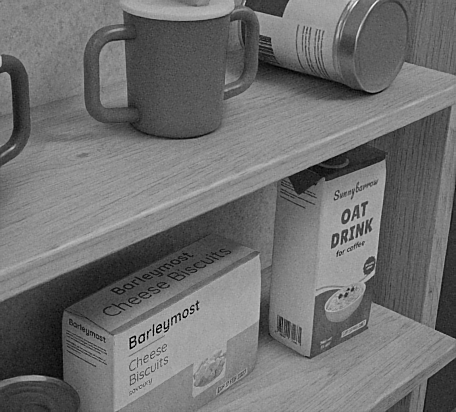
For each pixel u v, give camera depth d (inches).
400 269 46.91
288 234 37.58
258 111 32.69
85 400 32.57
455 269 47.93
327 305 38.19
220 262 35.08
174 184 27.30
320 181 35.71
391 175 45.68
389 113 33.13
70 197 26.32
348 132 31.60
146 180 27.47
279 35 34.75
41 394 29.10
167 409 34.01
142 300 32.61
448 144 43.41
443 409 52.20
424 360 38.93
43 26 31.74
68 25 32.47
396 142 44.97
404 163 45.01
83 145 29.55
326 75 34.55
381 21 33.46
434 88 35.46
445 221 45.52
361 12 32.79
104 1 33.29
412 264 46.36
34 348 35.90
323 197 35.83
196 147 29.73
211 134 30.72
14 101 26.74
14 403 28.66
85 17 32.90
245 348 36.82
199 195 27.06
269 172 29.12
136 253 38.40
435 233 45.15
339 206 36.58
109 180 27.38
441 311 48.23
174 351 33.30
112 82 34.70
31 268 23.31
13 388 29.33
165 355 32.97
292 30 34.33
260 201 43.37
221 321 35.01
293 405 36.05
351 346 39.63
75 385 32.67
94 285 37.21
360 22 32.66
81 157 28.74
